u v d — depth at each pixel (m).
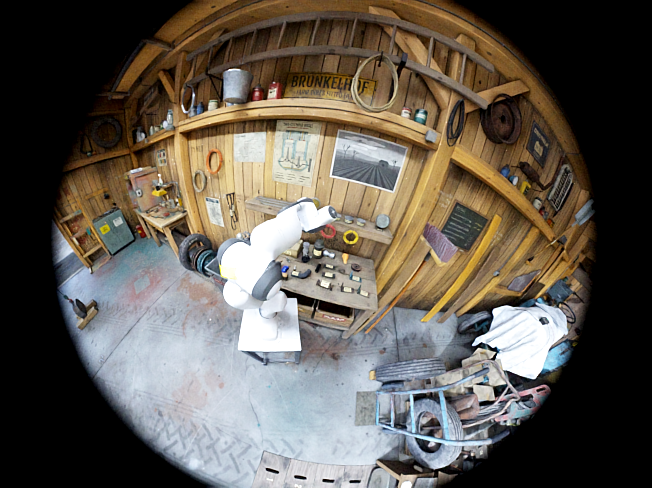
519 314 0.552
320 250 1.319
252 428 0.487
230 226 1.729
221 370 0.855
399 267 1.531
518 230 0.831
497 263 1.146
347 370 1.146
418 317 1.800
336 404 0.823
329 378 1.056
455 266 1.351
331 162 1.088
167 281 1.393
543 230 0.560
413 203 1.057
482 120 0.511
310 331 1.499
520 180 0.589
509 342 0.529
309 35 0.448
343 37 0.440
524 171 0.477
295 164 1.146
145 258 1.487
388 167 1.008
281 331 0.742
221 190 1.438
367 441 0.483
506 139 0.458
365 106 0.632
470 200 0.928
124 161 1.082
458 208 1.004
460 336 1.438
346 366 1.185
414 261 0.718
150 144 1.078
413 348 1.369
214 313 1.347
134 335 0.587
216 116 0.832
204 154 1.197
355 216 1.313
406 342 1.451
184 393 0.491
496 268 1.188
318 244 1.297
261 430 0.494
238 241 0.353
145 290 1.091
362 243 1.458
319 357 1.245
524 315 0.489
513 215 0.790
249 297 0.357
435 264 1.401
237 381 0.825
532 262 0.897
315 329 1.532
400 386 0.831
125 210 1.448
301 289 1.055
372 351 1.353
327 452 0.400
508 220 0.844
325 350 1.324
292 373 1.047
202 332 1.097
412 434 0.307
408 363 0.781
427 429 0.465
